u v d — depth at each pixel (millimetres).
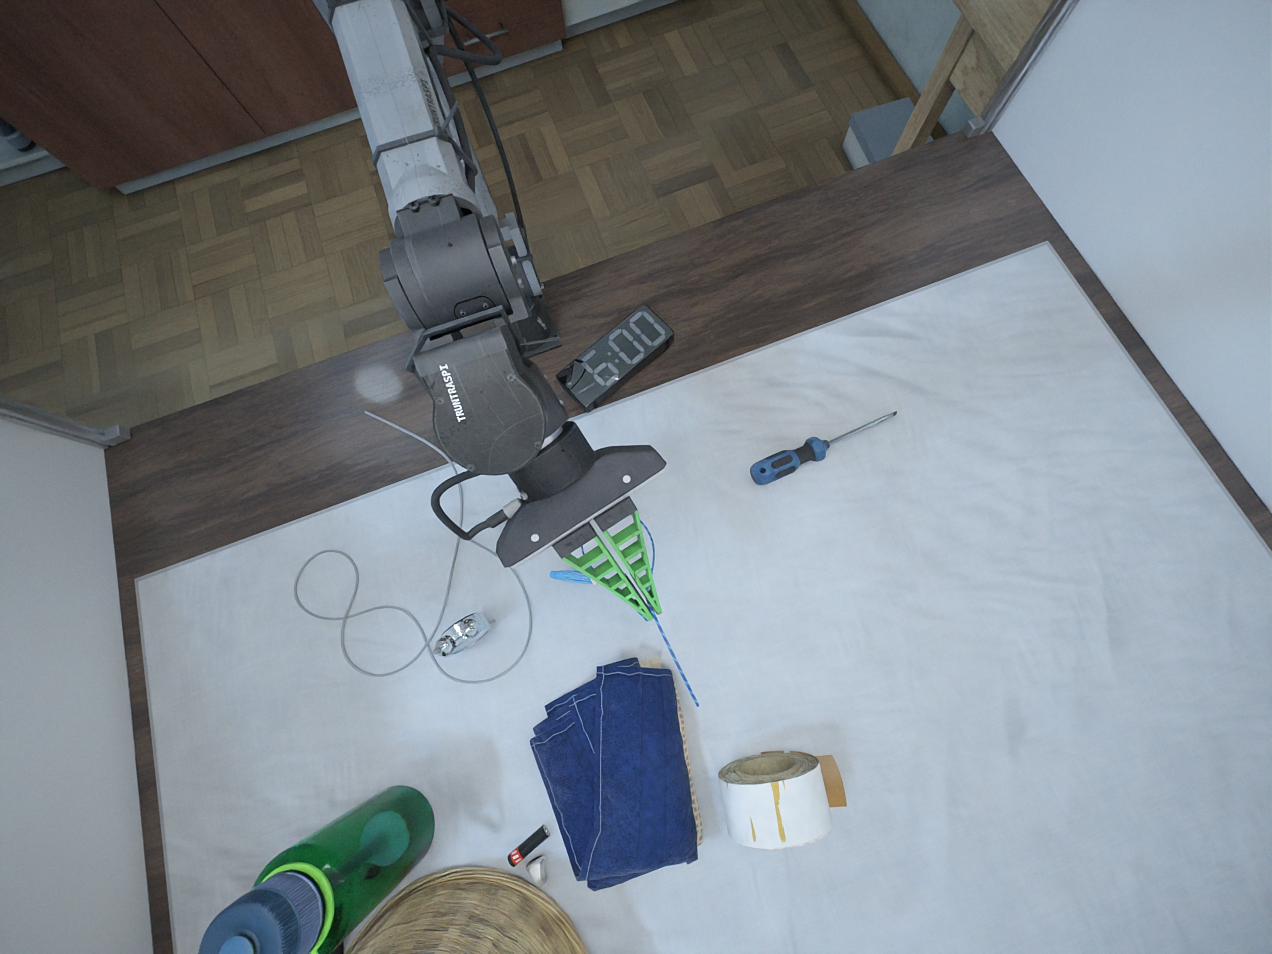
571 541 380
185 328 1780
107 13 1455
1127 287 673
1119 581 604
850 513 640
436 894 529
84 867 531
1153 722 566
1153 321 659
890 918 534
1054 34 646
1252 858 531
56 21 1437
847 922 535
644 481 376
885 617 607
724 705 592
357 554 660
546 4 1796
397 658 625
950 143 772
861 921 534
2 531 569
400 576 650
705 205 1797
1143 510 623
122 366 1755
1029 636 594
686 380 697
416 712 608
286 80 1734
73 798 543
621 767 532
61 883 510
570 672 610
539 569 643
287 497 686
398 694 614
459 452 269
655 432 680
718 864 553
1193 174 570
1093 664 583
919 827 552
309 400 720
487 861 565
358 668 621
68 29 1458
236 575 661
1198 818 542
